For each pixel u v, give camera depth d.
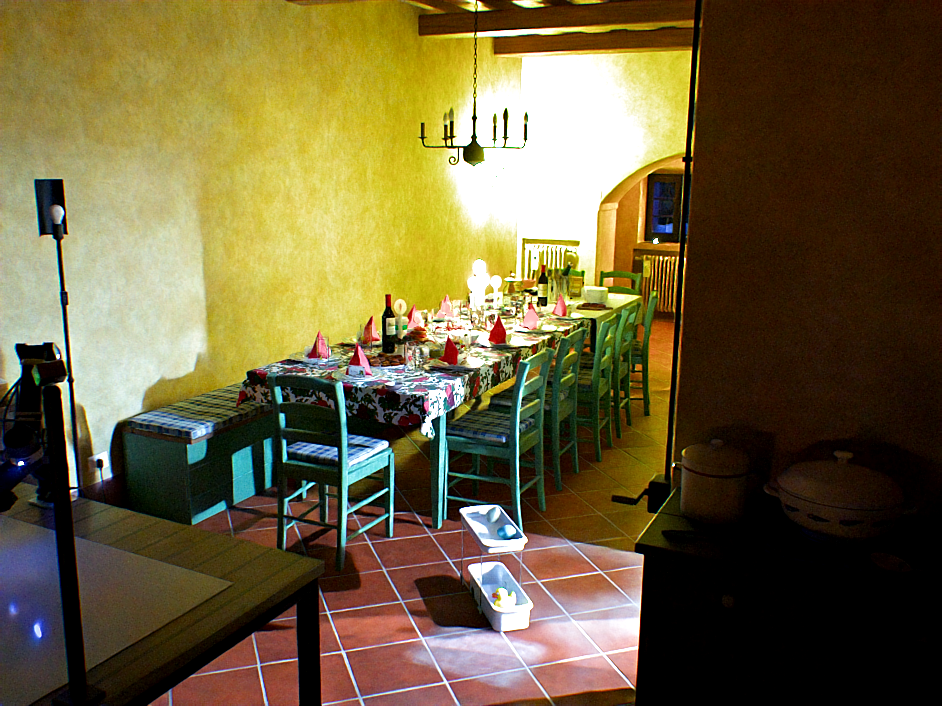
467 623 3.540
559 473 4.964
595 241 8.601
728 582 2.088
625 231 10.282
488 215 8.292
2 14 3.752
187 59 4.716
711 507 2.253
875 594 1.926
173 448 4.399
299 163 5.667
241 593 1.849
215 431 4.485
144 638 1.672
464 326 5.526
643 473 5.273
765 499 2.437
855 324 2.252
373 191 6.480
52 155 4.042
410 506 4.731
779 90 2.229
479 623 3.541
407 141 6.836
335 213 6.081
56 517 1.400
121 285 4.480
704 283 2.401
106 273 4.387
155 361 4.741
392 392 4.068
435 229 7.392
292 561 1.998
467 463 5.409
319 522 4.009
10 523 2.180
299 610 2.002
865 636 1.971
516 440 4.311
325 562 4.059
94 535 2.122
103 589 1.854
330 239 6.061
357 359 4.292
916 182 2.133
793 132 2.233
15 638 1.662
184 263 4.856
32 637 1.666
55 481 1.390
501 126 8.340
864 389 2.272
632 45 7.473
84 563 1.971
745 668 2.109
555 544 4.281
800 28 2.182
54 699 1.461
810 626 2.022
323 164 5.898
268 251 5.485
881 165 2.159
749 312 2.363
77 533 2.132
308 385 3.836
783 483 2.173
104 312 4.402
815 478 2.119
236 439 4.681
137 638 1.667
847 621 1.982
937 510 2.248
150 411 4.637
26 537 2.101
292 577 1.922
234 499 4.718
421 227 7.176
